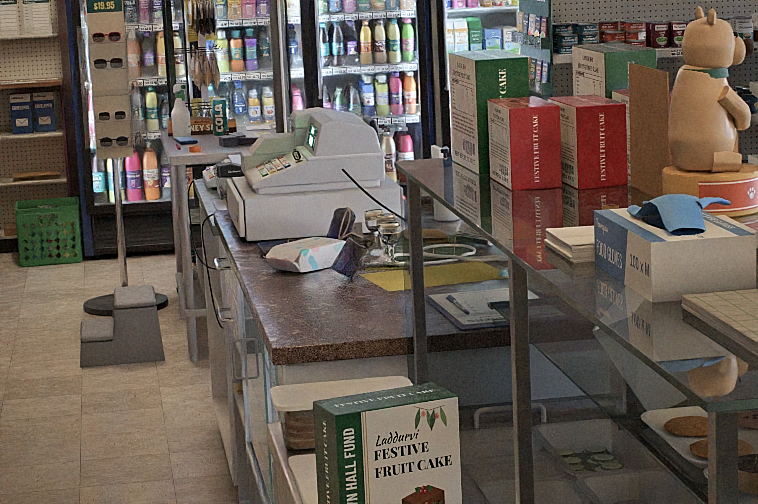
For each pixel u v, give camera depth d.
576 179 2.903
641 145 2.841
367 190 4.555
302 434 3.223
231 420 5.365
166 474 5.875
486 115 3.088
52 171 10.161
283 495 3.299
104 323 7.566
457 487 2.769
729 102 2.567
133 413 6.630
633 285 2.123
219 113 7.690
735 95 2.570
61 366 7.395
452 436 2.752
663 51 7.576
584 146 2.887
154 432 6.369
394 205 4.570
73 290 8.943
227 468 5.910
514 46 10.017
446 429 2.746
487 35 9.982
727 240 2.055
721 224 2.135
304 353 3.424
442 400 2.736
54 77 10.126
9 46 10.073
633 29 7.580
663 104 2.713
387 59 9.914
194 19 8.100
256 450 4.589
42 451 6.198
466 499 2.915
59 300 8.716
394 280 3.987
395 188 4.566
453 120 3.265
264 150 4.767
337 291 3.901
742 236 2.057
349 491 2.696
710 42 2.564
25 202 9.886
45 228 9.603
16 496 5.716
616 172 2.905
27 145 10.185
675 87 2.609
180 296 7.664
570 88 7.826
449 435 2.750
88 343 7.351
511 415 3.399
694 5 7.850
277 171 4.568
